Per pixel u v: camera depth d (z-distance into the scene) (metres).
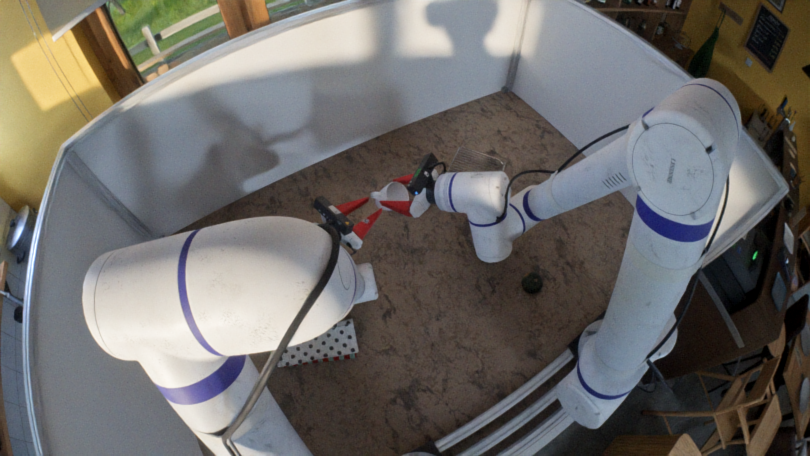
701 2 1.721
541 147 1.308
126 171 0.836
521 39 1.276
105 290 0.197
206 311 0.201
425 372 0.847
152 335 0.200
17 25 0.357
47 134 0.728
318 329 0.243
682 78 0.652
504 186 0.699
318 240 0.246
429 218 1.136
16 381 0.435
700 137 0.180
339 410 0.794
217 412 0.244
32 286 0.350
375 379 0.843
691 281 0.961
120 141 0.753
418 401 0.801
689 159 0.200
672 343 0.520
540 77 1.310
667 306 0.312
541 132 1.361
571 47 1.058
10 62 0.417
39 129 0.685
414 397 0.808
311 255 0.230
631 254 0.340
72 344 0.434
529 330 0.890
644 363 0.427
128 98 0.664
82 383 0.404
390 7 0.925
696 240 0.245
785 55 0.942
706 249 0.274
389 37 1.020
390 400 0.807
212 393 0.241
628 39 0.777
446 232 1.101
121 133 0.738
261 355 0.887
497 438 0.698
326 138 1.244
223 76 0.828
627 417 1.297
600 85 1.023
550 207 0.665
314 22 0.849
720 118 0.186
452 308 0.951
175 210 1.083
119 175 0.827
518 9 1.154
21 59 0.455
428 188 0.806
